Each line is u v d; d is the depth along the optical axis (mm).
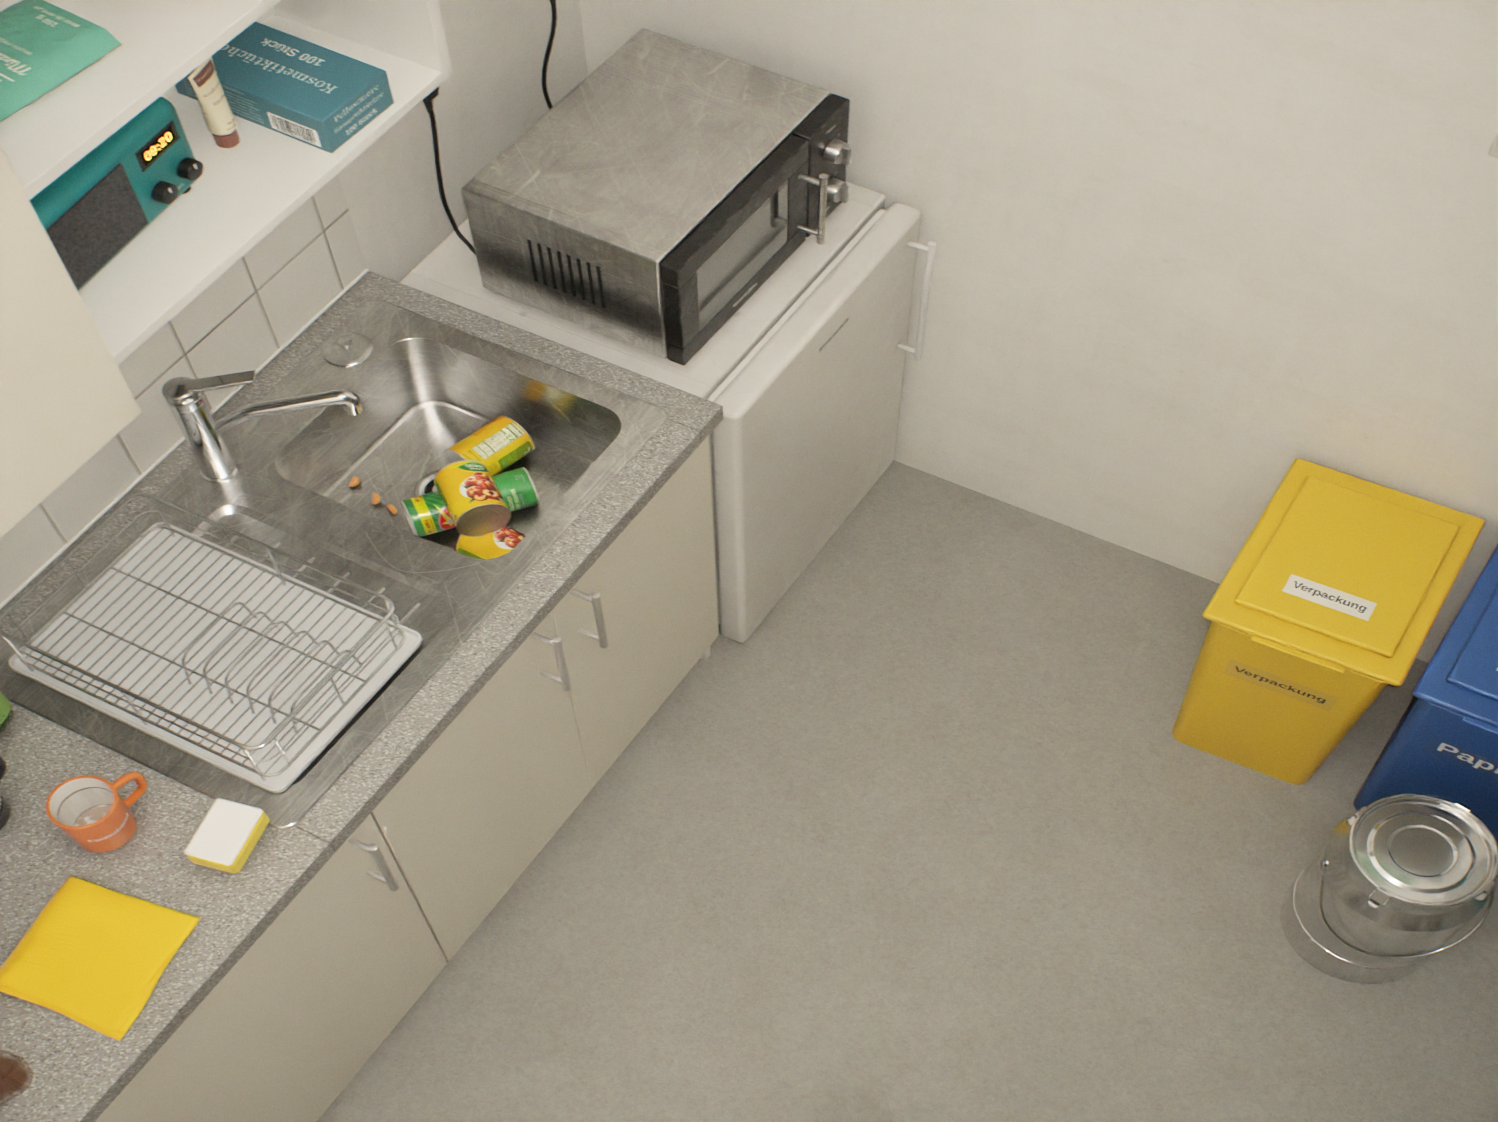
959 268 3188
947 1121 3035
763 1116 3043
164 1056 2332
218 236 2202
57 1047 2224
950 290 3250
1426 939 2945
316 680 2396
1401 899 2848
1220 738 3335
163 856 2363
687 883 3277
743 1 2892
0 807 2362
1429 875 2884
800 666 3525
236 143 2285
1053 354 3265
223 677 2504
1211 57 2555
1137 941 3207
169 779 2425
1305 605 2958
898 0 2738
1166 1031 3116
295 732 2425
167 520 2656
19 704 2489
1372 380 2941
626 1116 3046
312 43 2306
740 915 3242
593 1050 3109
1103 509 3594
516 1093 3069
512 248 2812
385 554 2619
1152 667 3515
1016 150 2884
